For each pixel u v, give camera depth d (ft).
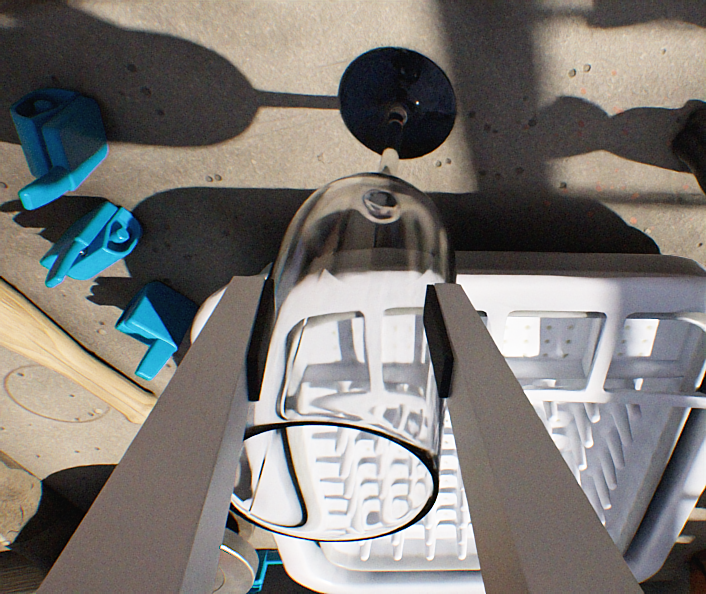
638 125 1.027
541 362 1.213
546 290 0.935
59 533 1.700
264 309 0.418
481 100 0.988
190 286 1.233
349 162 1.056
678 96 0.995
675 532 1.507
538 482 0.297
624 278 0.939
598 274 1.034
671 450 1.312
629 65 0.958
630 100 0.997
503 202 1.121
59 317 1.278
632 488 1.538
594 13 0.905
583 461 1.309
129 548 0.235
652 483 1.411
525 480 0.297
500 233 1.168
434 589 1.690
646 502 1.462
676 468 1.390
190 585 0.239
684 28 0.925
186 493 0.262
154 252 1.173
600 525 0.278
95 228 1.031
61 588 0.218
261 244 1.168
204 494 0.262
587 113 1.009
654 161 1.074
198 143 1.025
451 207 1.124
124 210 1.100
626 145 1.051
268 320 0.425
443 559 1.684
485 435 0.324
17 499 1.598
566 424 1.365
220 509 0.298
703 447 1.267
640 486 1.477
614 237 1.183
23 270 1.194
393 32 0.914
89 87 0.958
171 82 0.955
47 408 1.473
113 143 1.021
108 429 1.537
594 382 1.117
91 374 1.309
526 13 0.902
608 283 0.935
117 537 0.238
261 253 1.182
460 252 1.059
